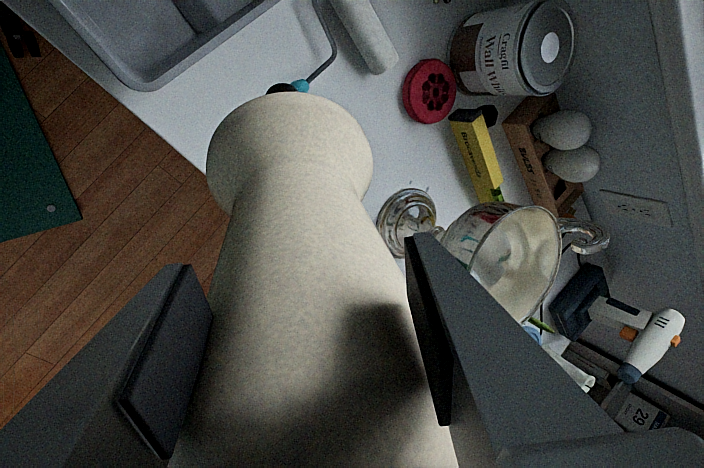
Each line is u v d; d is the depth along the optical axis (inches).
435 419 2.95
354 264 3.77
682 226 27.39
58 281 41.42
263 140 5.27
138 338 2.55
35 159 37.27
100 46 12.45
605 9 19.25
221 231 48.32
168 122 15.71
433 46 20.68
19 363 41.80
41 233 39.53
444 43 20.96
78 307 43.02
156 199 43.77
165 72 13.51
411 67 20.39
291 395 2.67
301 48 17.42
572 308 32.32
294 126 5.32
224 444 2.69
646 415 55.59
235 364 3.00
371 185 21.24
